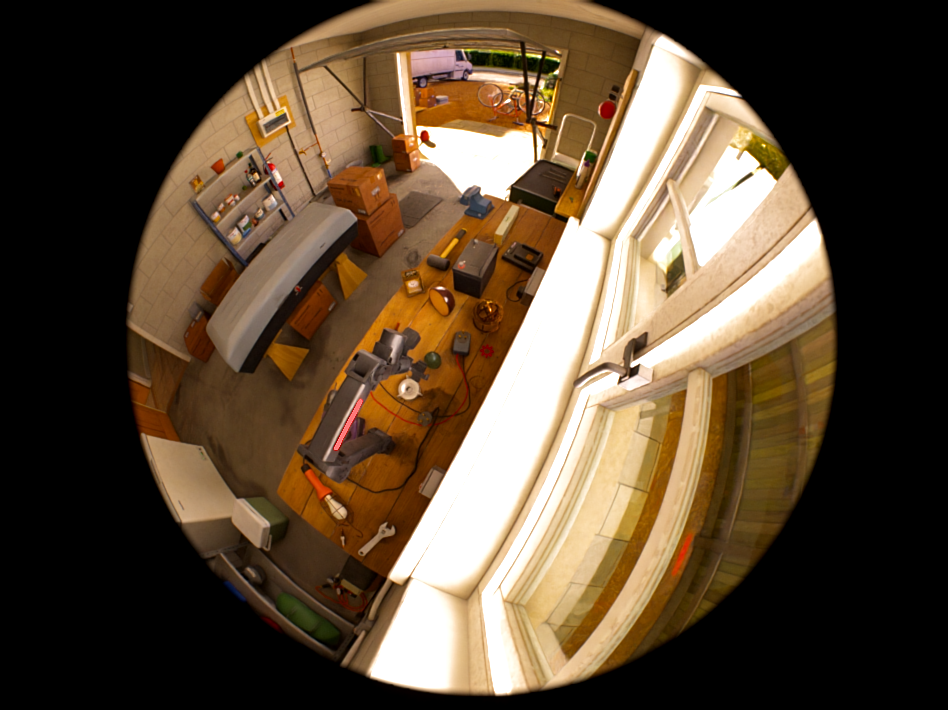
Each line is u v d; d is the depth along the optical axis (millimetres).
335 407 421
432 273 1102
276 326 1341
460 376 909
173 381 1445
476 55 10703
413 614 230
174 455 769
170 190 671
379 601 421
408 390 868
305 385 1696
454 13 971
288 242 1342
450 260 1140
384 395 860
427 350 945
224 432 1390
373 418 820
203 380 1550
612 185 612
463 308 1031
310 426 778
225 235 1645
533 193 1398
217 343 1000
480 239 1213
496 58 10790
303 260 1355
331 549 1166
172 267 1076
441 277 1094
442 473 607
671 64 194
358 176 1608
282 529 1105
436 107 5014
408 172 3044
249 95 832
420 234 2436
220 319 1056
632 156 494
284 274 1257
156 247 781
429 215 2581
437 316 1009
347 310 2008
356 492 698
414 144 2720
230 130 946
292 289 1355
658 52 184
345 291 1988
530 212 1346
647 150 451
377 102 2364
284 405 1603
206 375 1580
